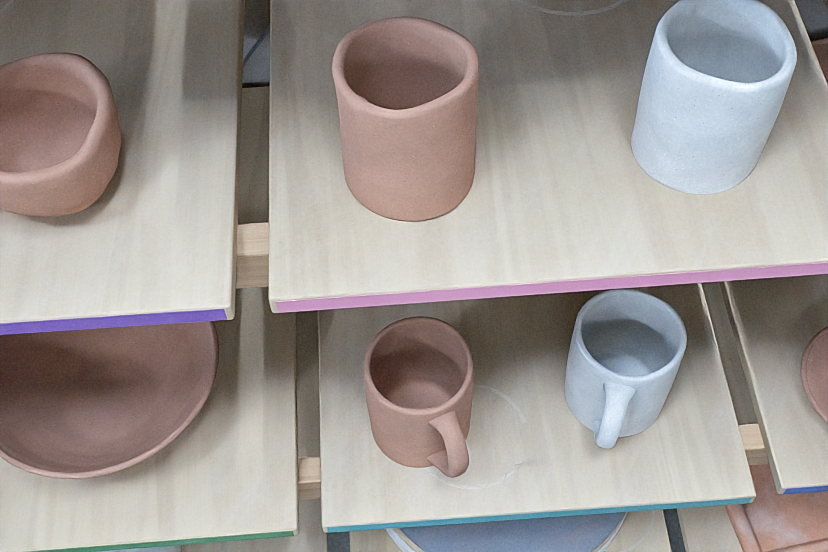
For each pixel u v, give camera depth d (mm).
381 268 604
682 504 870
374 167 590
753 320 959
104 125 588
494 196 631
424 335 864
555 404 917
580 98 673
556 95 675
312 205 630
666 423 904
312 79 687
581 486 875
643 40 700
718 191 628
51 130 644
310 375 1308
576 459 888
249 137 1093
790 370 930
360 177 604
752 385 925
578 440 897
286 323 968
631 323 892
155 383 921
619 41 700
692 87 564
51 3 733
